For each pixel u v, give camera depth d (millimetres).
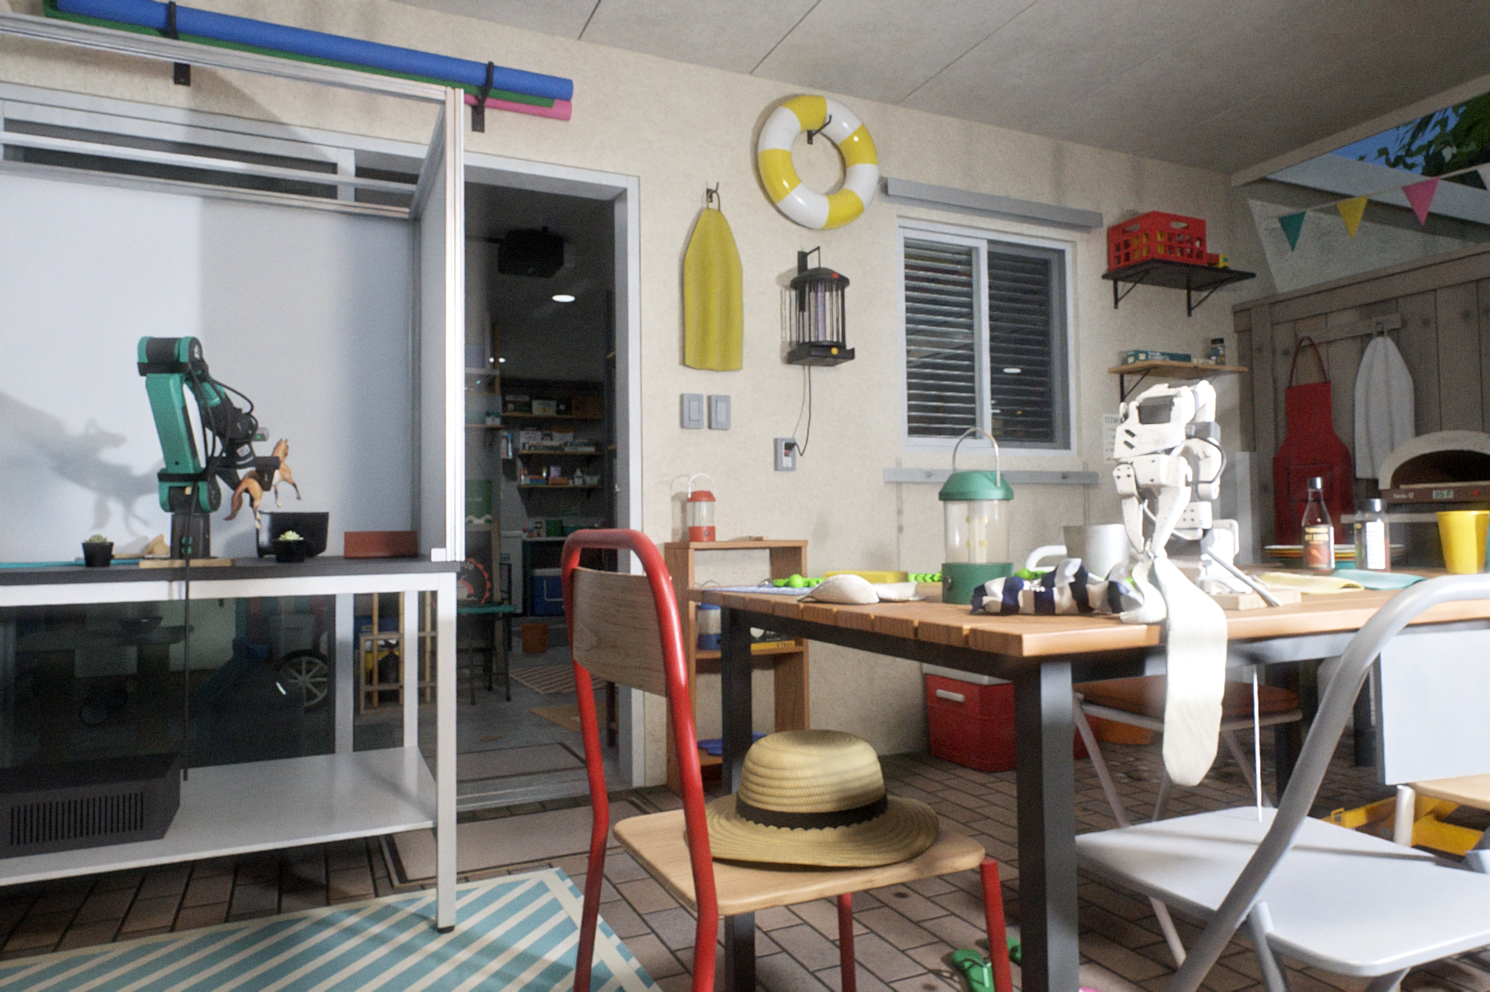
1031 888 922
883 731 3539
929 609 1131
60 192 2495
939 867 1092
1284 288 4586
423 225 2763
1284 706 1922
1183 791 3001
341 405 2754
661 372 3231
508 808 2918
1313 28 3143
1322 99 3672
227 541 2620
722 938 1968
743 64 3333
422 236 2787
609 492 3797
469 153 3007
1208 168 4370
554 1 2921
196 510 1879
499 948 1922
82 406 2495
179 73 2662
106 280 2529
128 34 1818
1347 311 3956
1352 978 1758
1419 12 3053
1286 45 3252
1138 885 1034
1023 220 3918
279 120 2768
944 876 2300
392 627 6528
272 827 2001
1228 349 4404
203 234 2627
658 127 3263
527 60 3082
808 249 3491
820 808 1127
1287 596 1118
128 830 1909
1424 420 3682
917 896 2177
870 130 3626
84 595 1760
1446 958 1833
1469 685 818
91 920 2106
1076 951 916
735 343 3292
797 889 1019
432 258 2548
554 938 1966
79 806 1877
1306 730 3855
